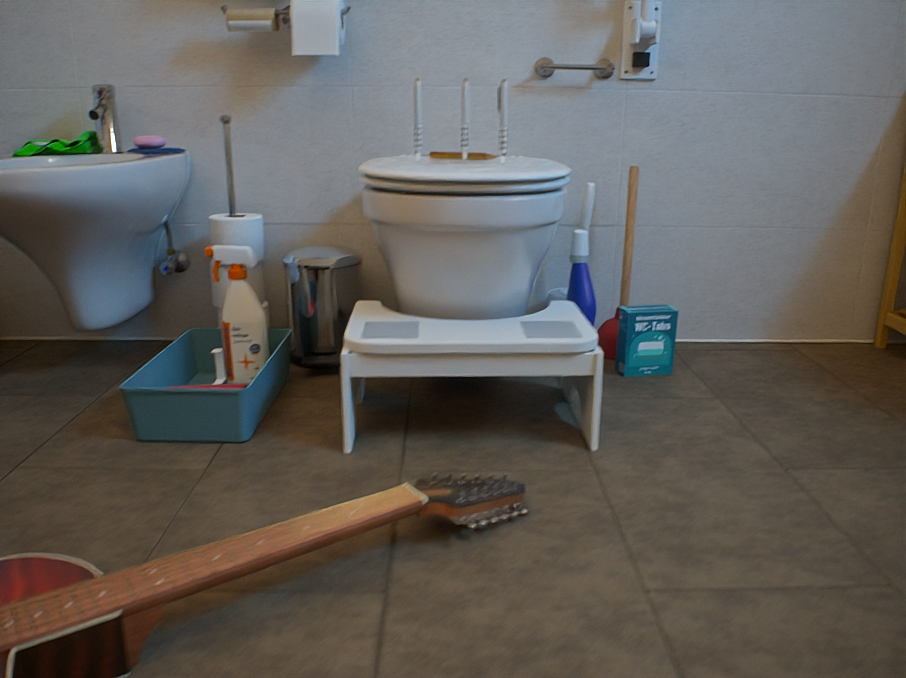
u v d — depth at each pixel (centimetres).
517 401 139.3
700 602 81.9
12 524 95.4
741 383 149.5
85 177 118.1
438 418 131.3
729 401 140.0
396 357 114.4
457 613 80.0
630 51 155.7
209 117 159.2
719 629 77.5
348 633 76.6
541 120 160.6
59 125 159.0
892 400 140.8
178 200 159.0
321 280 149.6
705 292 173.0
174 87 157.2
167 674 70.3
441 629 77.5
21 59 154.6
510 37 155.3
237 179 163.4
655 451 119.0
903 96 159.8
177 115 158.9
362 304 134.5
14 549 89.9
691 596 82.9
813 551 91.5
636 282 172.0
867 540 93.7
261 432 124.7
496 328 120.4
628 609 80.8
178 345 141.7
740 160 163.8
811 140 162.6
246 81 157.1
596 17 154.3
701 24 154.9
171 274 162.0
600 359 115.4
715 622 78.6
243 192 164.3
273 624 77.8
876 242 169.9
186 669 71.0
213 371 150.9
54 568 73.8
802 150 163.3
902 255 166.1
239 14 144.7
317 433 124.6
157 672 70.5
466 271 120.7
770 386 147.9
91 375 150.4
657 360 152.9
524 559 89.9
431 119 160.2
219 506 101.1
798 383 149.7
